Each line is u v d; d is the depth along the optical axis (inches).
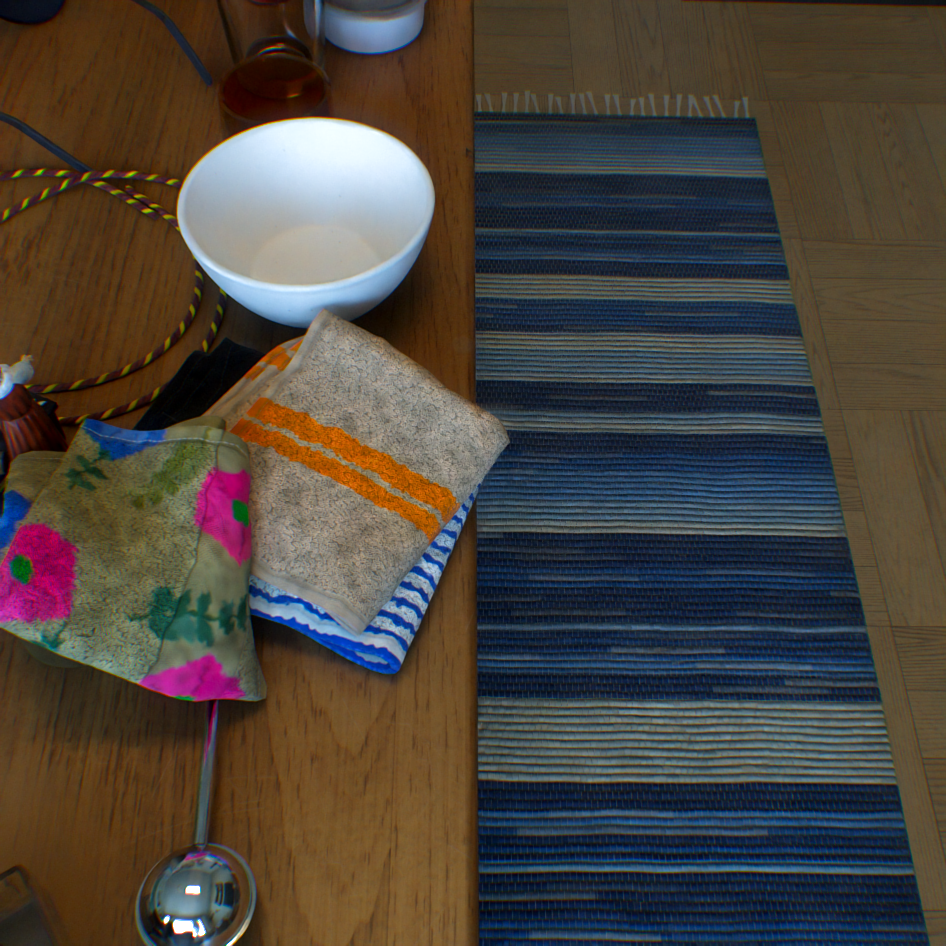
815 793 40.46
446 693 21.11
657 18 66.47
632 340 52.20
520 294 53.64
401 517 21.43
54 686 20.98
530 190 57.67
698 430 49.40
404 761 20.36
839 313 53.73
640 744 41.31
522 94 62.22
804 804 40.22
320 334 23.00
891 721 42.25
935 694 42.91
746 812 40.00
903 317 53.70
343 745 20.50
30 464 21.01
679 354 51.81
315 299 23.46
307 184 26.96
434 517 21.70
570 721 41.73
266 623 21.82
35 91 30.50
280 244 26.97
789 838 39.53
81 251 27.22
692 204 57.41
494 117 60.87
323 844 19.50
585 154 59.33
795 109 62.13
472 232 28.05
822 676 43.03
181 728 20.60
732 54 64.74
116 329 25.88
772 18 66.78
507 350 51.67
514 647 43.34
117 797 19.86
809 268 55.34
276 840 19.51
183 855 17.88
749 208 57.40
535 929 37.61
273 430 22.03
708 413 49.94
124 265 27.00
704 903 38.22
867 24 66.70
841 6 67.64
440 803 19.95
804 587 45.17
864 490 48.07
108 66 31.18
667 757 41.06
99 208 28.06
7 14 31.36
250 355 24.39
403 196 26.07
